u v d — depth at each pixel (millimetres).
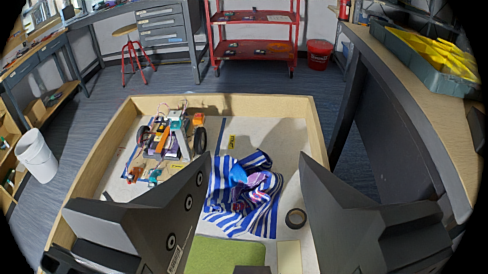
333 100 1783
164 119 751
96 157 632
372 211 50
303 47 2317
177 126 542
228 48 2190
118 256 54
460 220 137
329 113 1657
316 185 93
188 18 1599
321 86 1951
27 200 1081
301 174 116
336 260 69
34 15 1321
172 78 2198
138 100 848
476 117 191
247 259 463
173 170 608
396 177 435
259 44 2240
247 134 782
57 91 1831
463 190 144
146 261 58
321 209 87
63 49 1794
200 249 486
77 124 1750
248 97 792
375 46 435
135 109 883
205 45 2263
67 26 1565
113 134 733
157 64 2486
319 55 2036
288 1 1973
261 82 2028
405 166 399
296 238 497
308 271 428
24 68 1099
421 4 1570
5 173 1111
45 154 1195
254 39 2309
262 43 2261
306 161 108
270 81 2036
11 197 977
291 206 567
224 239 509
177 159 628
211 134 791
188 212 94
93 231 52
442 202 210
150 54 2546
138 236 56
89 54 2376
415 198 340
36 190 1164
